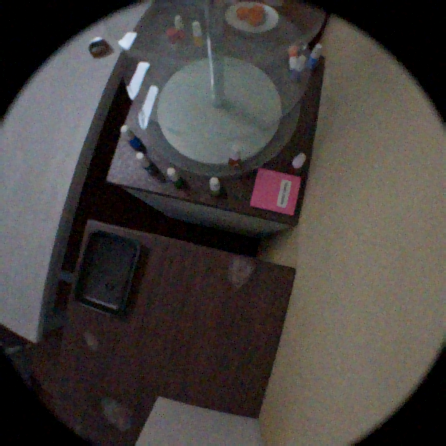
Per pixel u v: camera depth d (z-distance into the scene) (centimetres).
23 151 51.8
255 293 47.1
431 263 15.0
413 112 19.3
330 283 31.2
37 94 53.2
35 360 76.7
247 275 47.4
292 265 51.0
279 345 45.9
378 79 27.2
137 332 46.8
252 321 46.6
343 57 42.7
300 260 46.4
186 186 55.4
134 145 54.8
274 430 34.7
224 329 46.6
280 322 46.5
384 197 23.0
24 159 51.6
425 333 13.8
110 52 53.6
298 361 34.6
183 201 58.7
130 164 56.1
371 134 27.9
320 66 57.6
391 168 22.5
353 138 33.3
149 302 47.3
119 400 45.6
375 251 22.7
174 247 48.2
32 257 49.4
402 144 21.0
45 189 50.7
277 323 46.5
